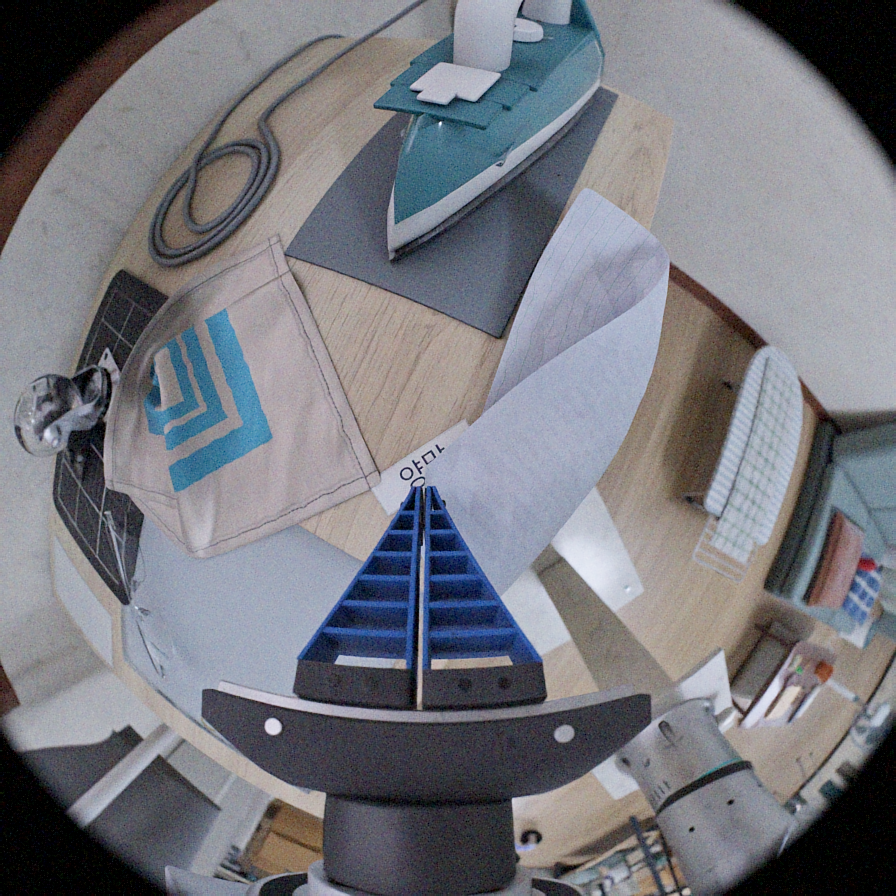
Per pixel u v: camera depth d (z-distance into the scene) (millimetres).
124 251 201
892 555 663
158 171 195
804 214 345
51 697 165
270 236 193
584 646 555
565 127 173
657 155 179
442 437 189
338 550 193
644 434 965
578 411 178
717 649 292
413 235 171
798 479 930
